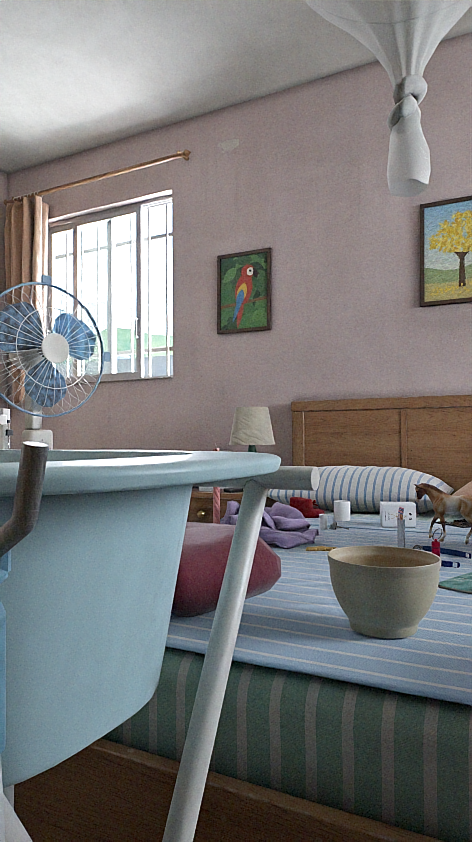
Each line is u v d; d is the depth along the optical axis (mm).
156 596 434
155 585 430
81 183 3342
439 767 624
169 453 543
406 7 1505
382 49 1576
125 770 773
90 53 2589
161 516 421
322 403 2708
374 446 2599
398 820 645
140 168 3161
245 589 507
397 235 2602
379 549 950
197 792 438
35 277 3433
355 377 2684
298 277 2820
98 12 2340
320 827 647
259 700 725
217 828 707
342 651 781
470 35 2470
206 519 2547
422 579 804
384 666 729
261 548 1100
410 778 639
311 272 2790
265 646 801
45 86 2829
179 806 432
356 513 2219
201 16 2366
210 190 3055
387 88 2630
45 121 3141
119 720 418
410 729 641
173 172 3164
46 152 3481
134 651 420
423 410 2503
